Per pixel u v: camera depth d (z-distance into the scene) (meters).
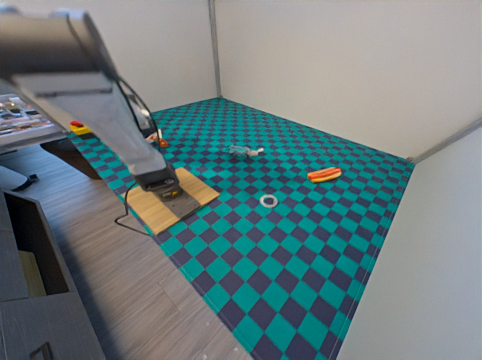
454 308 0.180
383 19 0.449
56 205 1.123
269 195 0.463
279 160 0.601
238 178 0.521
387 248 0.353
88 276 0.823
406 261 0.284
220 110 0.930
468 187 0.309
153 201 0.427
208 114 0.881
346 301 0.295
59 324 0.466
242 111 0.933
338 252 0.359
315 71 0.639
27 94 0.548
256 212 0.428
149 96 0.809
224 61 0.886
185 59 0.805
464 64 0.415
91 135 0.652
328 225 0.408
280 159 0.606
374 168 0.590
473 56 0.399
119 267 0.859
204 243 0.362
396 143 0.628
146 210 0.406
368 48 0.504
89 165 1.128
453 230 0.260
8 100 1.001
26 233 0.730
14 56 0.128
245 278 0.315
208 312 0.740
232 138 0.704
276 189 0.492
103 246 0.935
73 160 1.064
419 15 0.409
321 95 0.685
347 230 0.400
